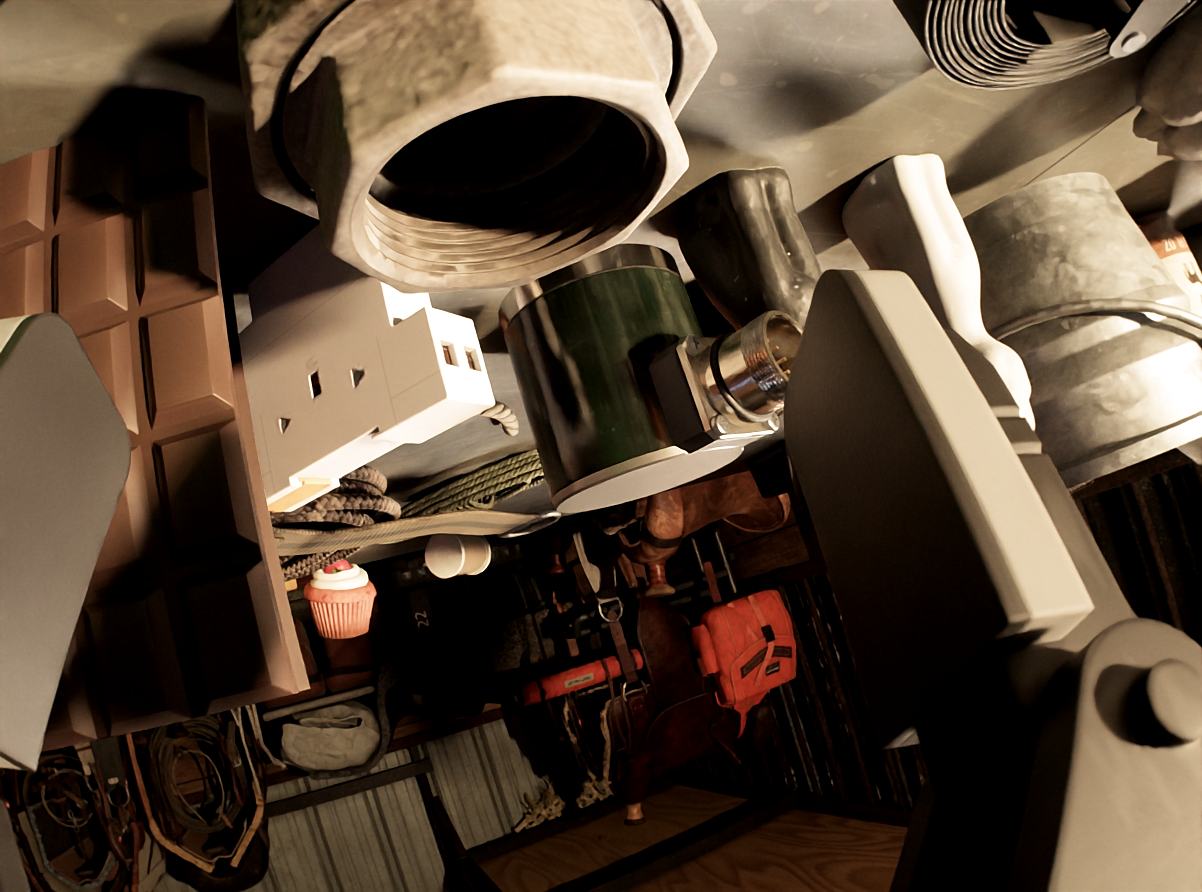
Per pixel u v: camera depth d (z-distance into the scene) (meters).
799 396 0.071
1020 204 0.297
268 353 0.194
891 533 0.052
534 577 3.134
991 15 0.134
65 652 0.055
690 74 0.116
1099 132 0.255
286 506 0.206
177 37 0.111
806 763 2.693
